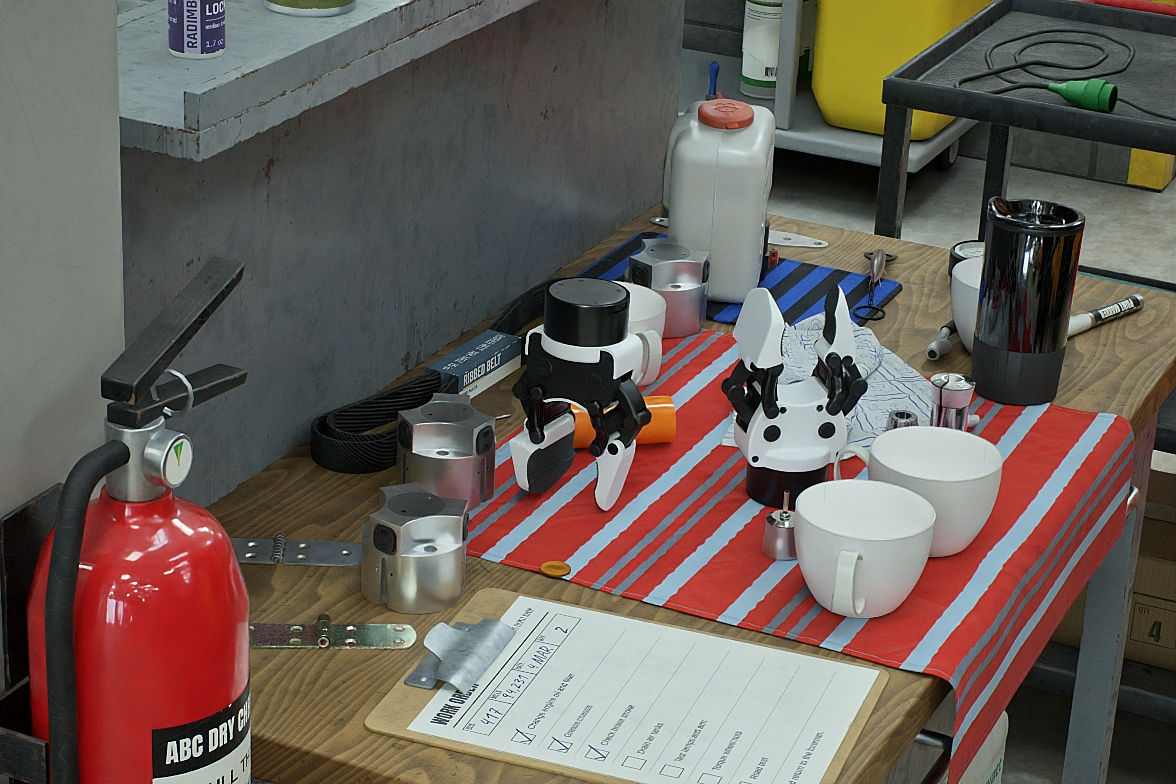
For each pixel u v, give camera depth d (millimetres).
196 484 2109
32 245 1512
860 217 5616
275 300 2162
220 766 1551
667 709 1864
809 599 2032
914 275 2704
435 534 1982
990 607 2033
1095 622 2792
